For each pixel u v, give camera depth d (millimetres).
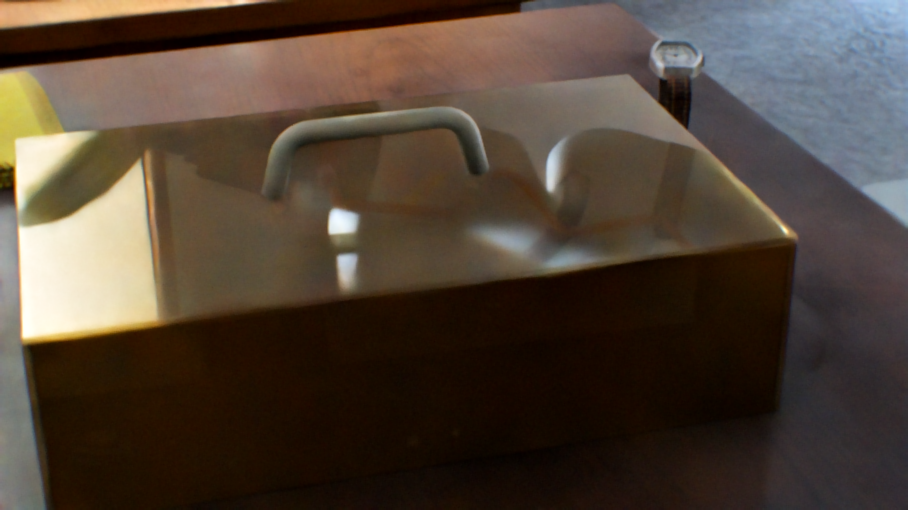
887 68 2914
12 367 609
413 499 528
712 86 873
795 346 616
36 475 543
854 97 2784
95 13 972
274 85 883
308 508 524
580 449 553
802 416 571
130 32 976
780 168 771
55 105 859
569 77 888
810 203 734
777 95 2797
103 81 892
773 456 548
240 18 993
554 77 889
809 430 562
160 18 978
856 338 621
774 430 563
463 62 913
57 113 848
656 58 776
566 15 988
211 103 859
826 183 754
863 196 740
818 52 2997
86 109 853
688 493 529
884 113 2714
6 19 963
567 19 981
